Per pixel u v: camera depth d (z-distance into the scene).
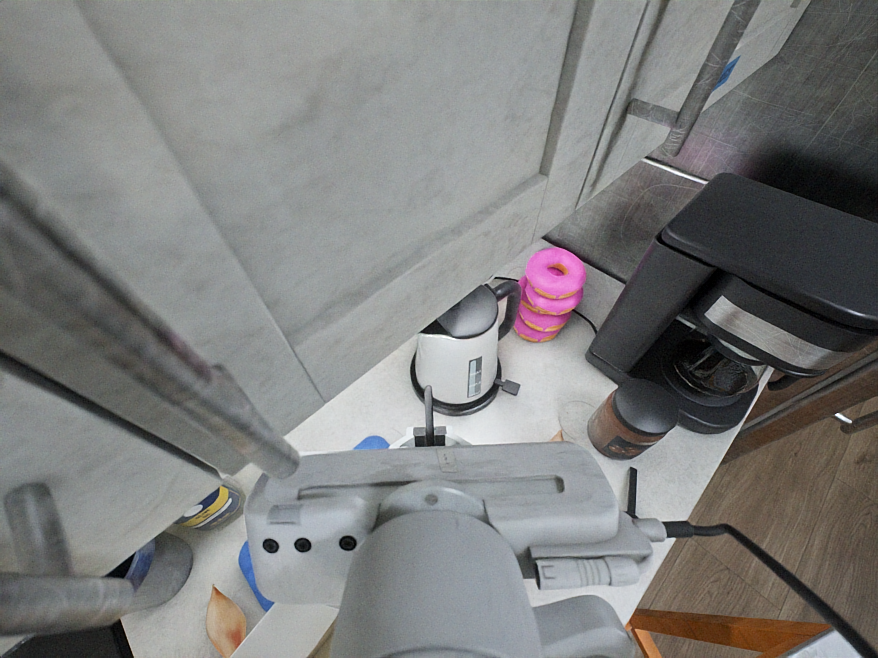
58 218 0.050
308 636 0.435
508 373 0.734
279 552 0.171
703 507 1.407
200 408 0.083
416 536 0.137
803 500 1.413
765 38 0.399
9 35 0.062
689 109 0.227
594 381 0.719
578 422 0.671
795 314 0.424
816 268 0.426
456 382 0.611
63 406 0.104
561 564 0.159
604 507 0.177
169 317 0.111
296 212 0.129
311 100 0.110
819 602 0.130
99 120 0.075
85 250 0.053
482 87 0.157
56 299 0.052
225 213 0.112
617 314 0.609
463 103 0.155
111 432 0.120
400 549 0.133
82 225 0.084
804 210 0.488
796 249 0.445
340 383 0.202
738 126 0.564
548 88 0.190
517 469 0.209
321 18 0.100
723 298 0.477
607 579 0.157
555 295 0.632
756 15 0.356
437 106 0.146
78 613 0.095
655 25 0.214
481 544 0.138
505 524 0.170
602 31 0.180
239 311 0.127
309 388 0.184
